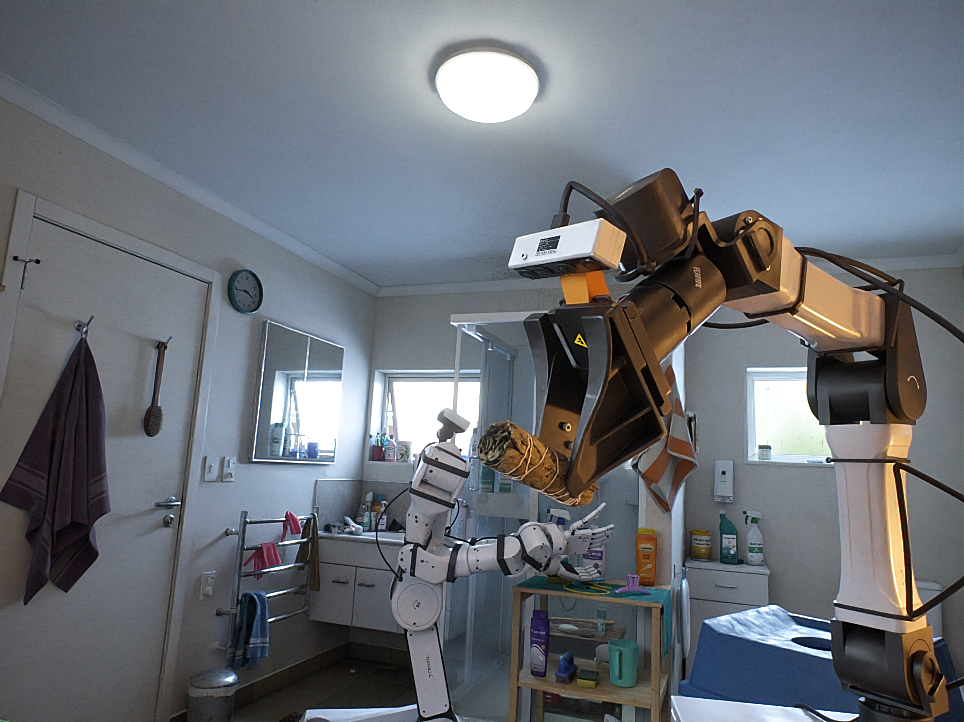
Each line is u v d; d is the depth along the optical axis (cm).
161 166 266.7
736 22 167.3
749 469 341.6
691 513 347.8
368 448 421.2
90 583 240.2
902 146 223.5
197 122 231.6
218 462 301.0
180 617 277.8
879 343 62.2
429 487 188.7
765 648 150.4
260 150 250.2
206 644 293.2
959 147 222.2
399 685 355.4
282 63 194.4
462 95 191.6
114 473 250.0
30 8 175.7
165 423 273.1
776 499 334.7
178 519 279.2
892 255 327.9
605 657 243.4
